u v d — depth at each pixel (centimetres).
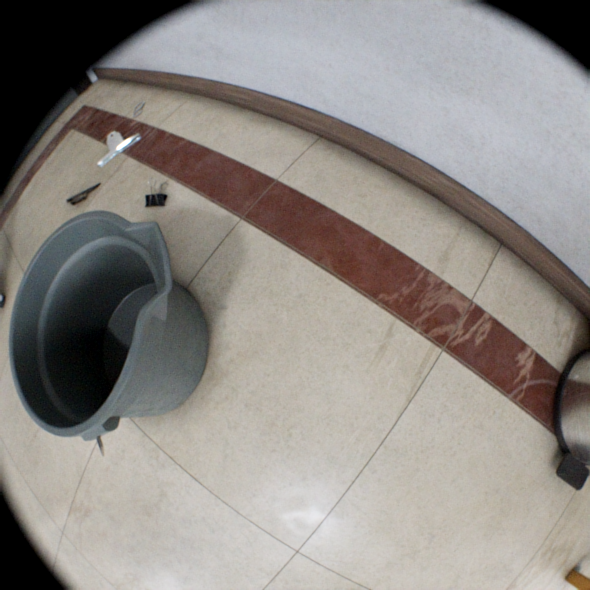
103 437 53.4
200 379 55.5
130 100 69.1
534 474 52.5
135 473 52.4
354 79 43.7
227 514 51.6
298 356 56.2
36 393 32.5
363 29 31.8
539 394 55.0
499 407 54.7
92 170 64.2
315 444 53.8
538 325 57.1
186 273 58.6
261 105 61.7
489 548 50.1
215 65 53.6
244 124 64.8
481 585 48.6
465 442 53.8
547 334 56.8
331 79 46.1
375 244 59.4
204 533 50.8
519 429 54.0
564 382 52.9
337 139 61.4
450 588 48.8
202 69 56.6
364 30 31.9
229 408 54.7
